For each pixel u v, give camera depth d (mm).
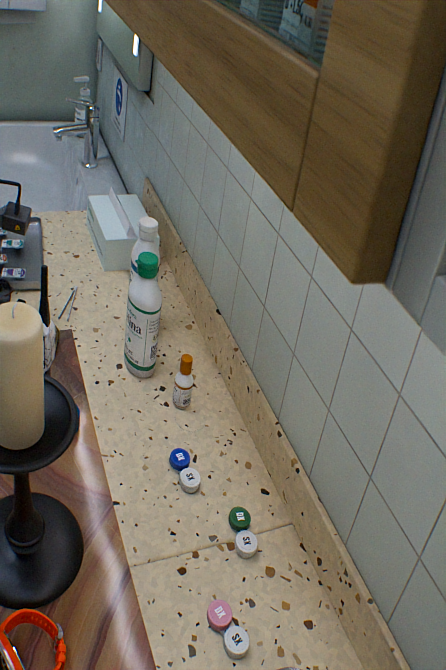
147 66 1322
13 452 566
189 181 1122
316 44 305
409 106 178
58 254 1195
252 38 264
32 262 1145
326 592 725
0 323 518
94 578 674
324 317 711
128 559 706
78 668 589
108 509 754
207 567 722
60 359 952
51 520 699
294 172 238
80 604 645
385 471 615
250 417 908
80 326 1031
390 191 192
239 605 691
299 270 759
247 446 897
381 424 617
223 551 745
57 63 1829
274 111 250
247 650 637
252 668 633
